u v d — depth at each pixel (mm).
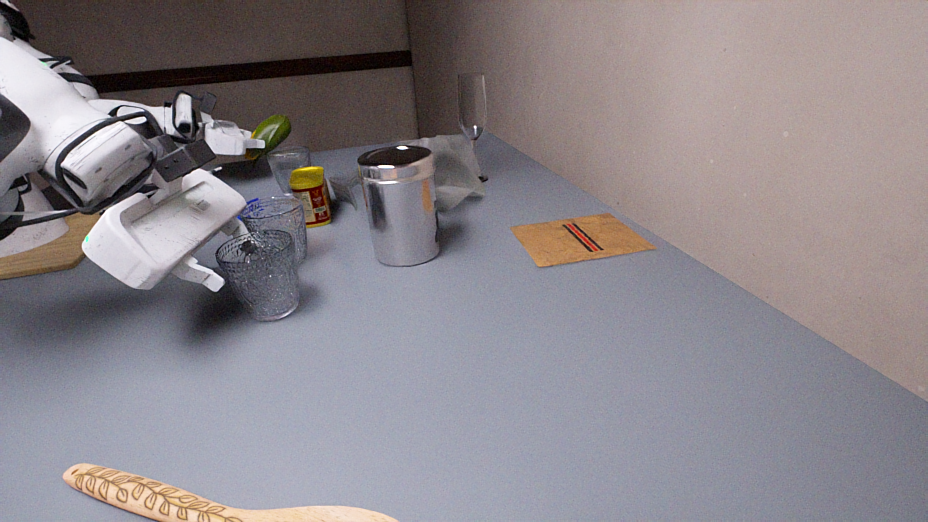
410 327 499
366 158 584
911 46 430
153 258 408
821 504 299
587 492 316
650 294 530
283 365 455
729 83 631
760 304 500
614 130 911
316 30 2567
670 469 328
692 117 708
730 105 637
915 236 456
